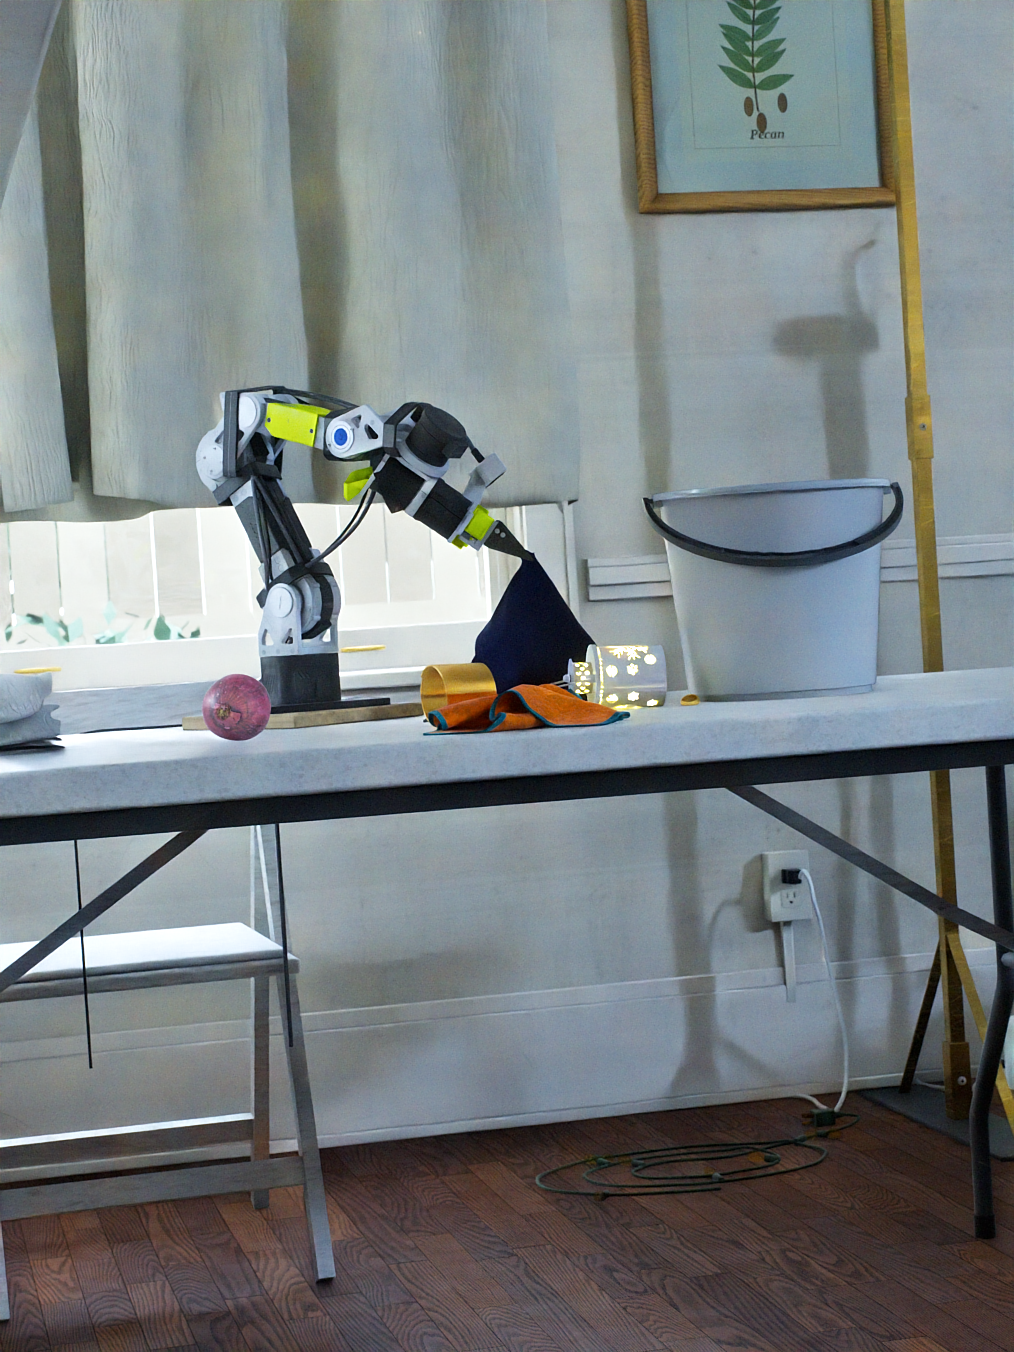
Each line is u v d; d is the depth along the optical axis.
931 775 4.262
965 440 4.650
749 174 4.544
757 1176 3.974
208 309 3.975
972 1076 4.648
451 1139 4.400
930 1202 3.752
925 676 3.469
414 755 2.664
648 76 4.491
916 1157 4.045
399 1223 3.828
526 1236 3.703
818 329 4.587
